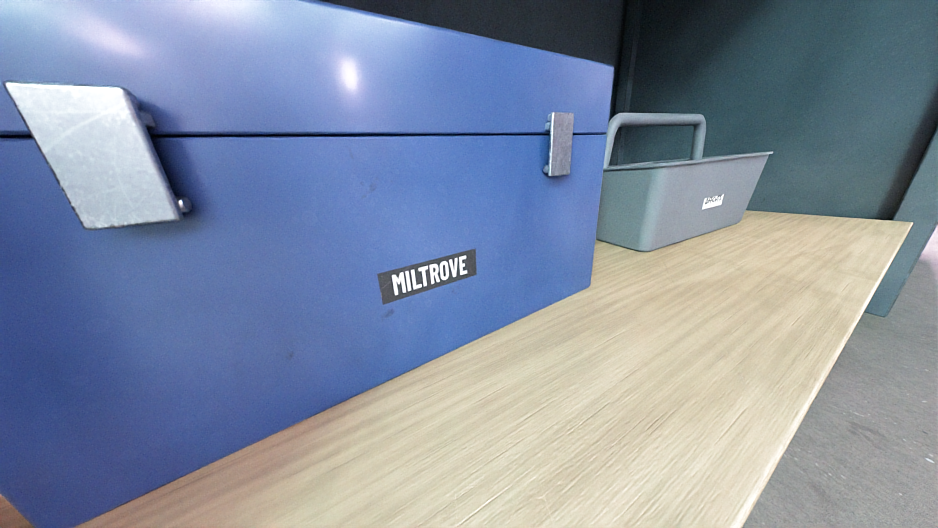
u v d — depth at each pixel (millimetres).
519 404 151
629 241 392
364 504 111
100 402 106
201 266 112
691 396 146
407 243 159
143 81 91
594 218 257
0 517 119
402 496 112
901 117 409
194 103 99
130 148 87
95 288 97
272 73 108
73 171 82
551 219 223
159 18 90
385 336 167
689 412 137
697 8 635
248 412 136
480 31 607
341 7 115
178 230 105
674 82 707
